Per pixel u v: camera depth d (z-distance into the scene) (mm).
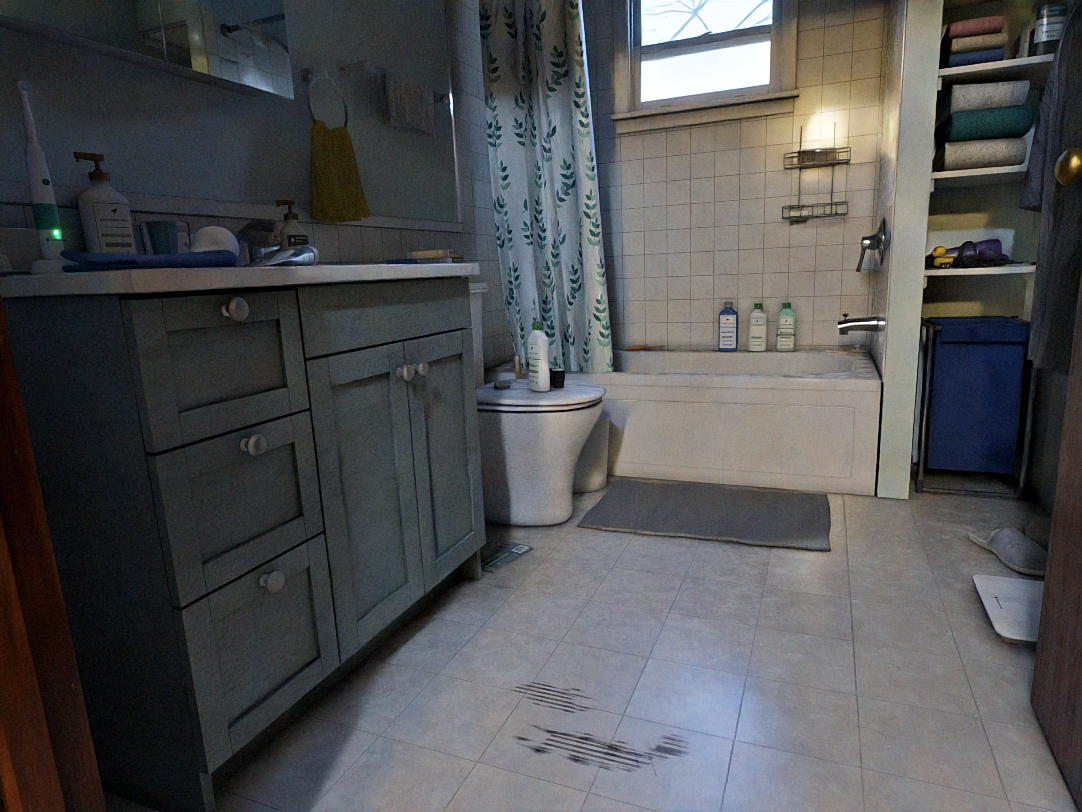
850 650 1421
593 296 2689
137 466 915
